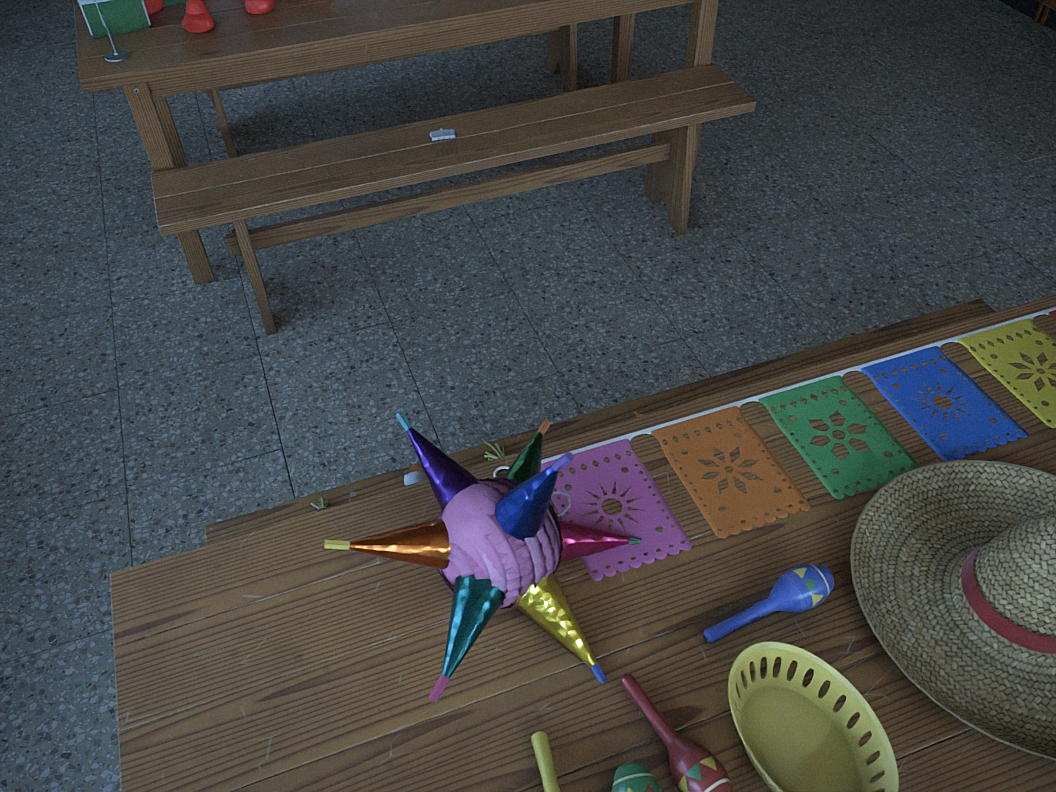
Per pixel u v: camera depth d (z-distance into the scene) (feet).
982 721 3.670
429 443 4.167
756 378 6.443
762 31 13.664
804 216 10.336
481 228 10.278
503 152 8.617
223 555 4.325
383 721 3.741
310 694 3.829
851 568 4.087
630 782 3.376
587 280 9.593
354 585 4.197
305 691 3.838
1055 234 10.015
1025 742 3.585
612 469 4.653
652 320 9.129
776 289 9.441
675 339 8.926
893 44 13.277
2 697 6.436
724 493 4.534
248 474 7.811
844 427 4.830
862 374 5.109
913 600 4.096
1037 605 3.721
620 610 4.083
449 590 4.169
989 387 5.022
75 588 7.046
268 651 3.971
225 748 3.676
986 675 3.840
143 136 8.381
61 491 7.720
